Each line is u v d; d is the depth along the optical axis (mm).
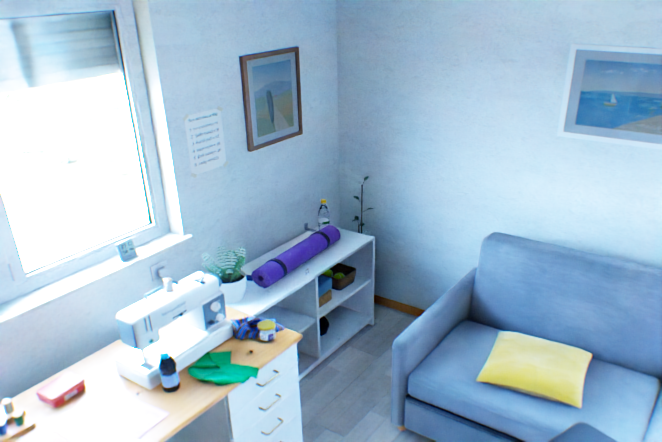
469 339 2822
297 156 3271
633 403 2406
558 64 2709
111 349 2307
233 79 2738
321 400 3037
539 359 2515
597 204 2862
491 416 2424
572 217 2955
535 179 2982
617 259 2710
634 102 2586
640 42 2497
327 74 3302
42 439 1859
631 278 2592
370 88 3294
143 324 2014
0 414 1923
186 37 2463
